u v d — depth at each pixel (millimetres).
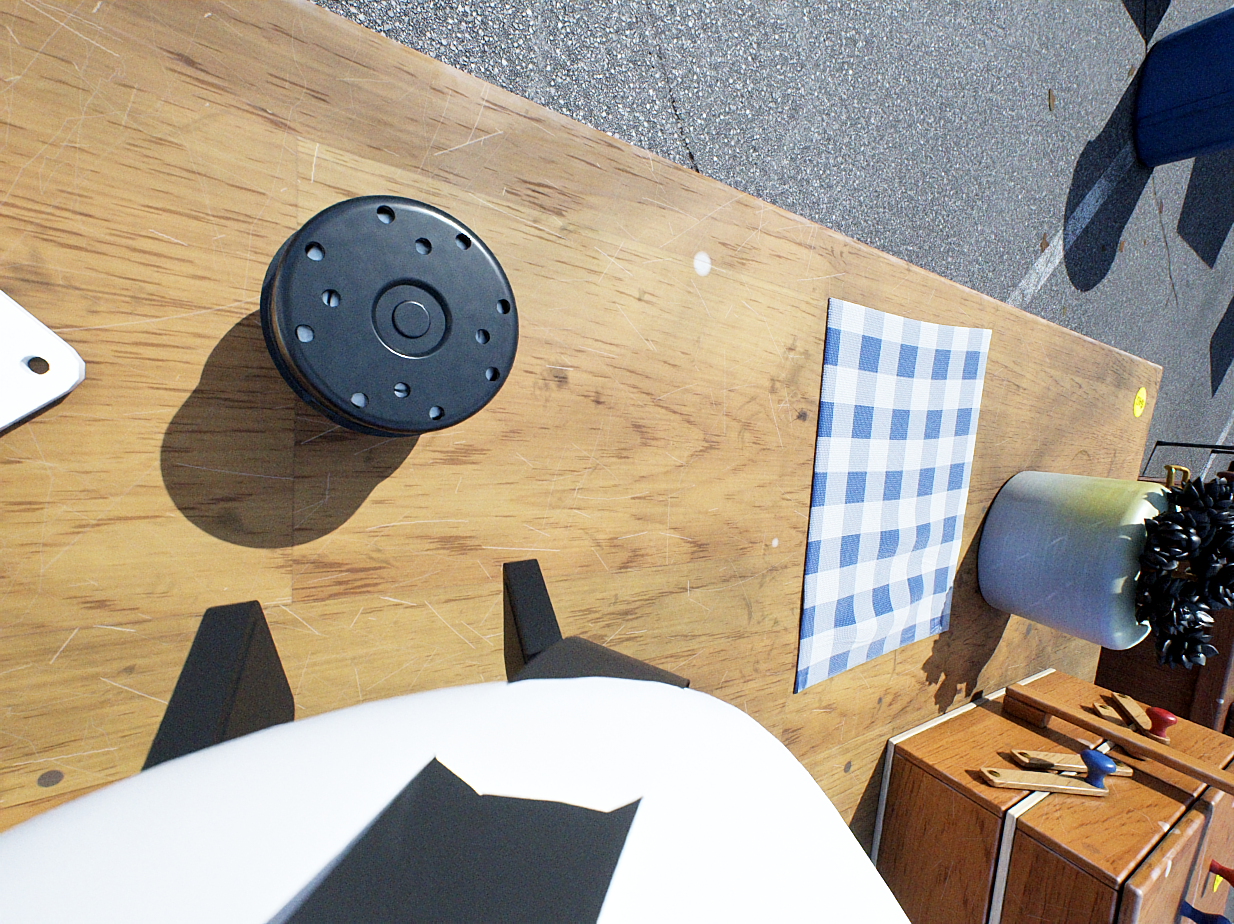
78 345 149
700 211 255
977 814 382
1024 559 441
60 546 154
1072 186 2075
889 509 383
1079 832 356
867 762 425
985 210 1777
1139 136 2262
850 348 330
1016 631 548
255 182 164
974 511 458
